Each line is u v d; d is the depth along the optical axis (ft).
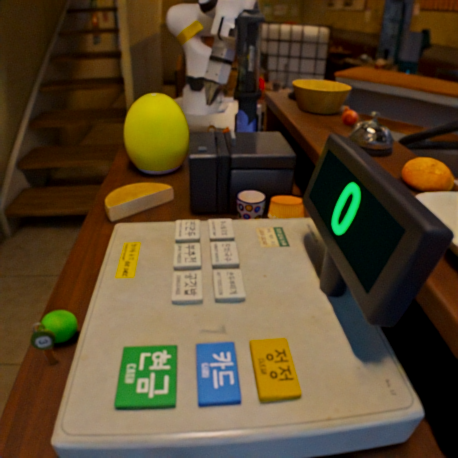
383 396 0.945
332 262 1.231
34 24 8.371
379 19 19.565
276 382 0.959
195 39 4.038
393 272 0.875
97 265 1.744
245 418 0.894
